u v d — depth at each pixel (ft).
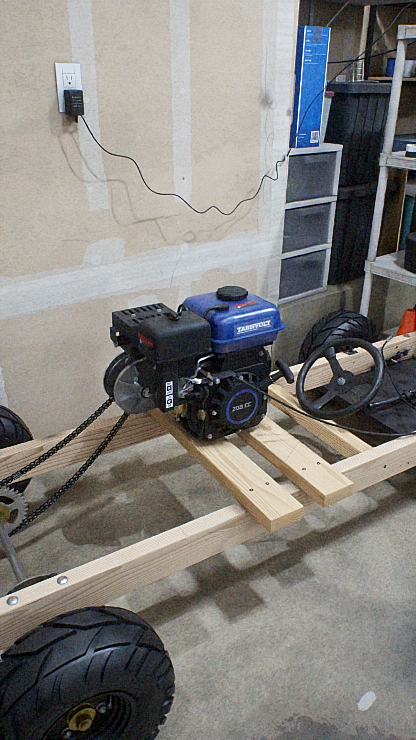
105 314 6.180
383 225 9.253
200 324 4.149
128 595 4.789
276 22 6.191
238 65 6.089
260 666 4.235
